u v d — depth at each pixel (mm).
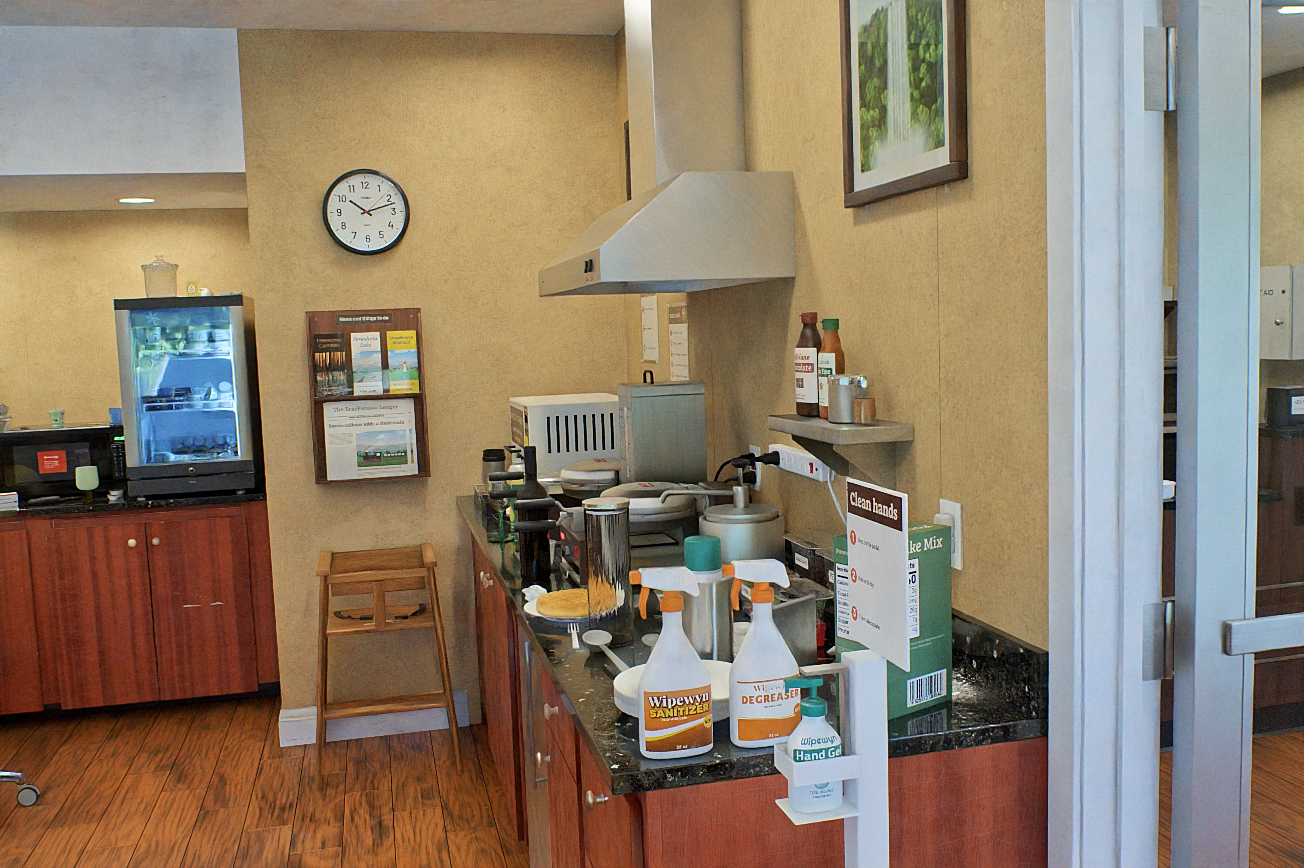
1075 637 1619
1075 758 1636
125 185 4223
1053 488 1648
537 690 2688
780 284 2729
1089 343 1579
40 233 4889
